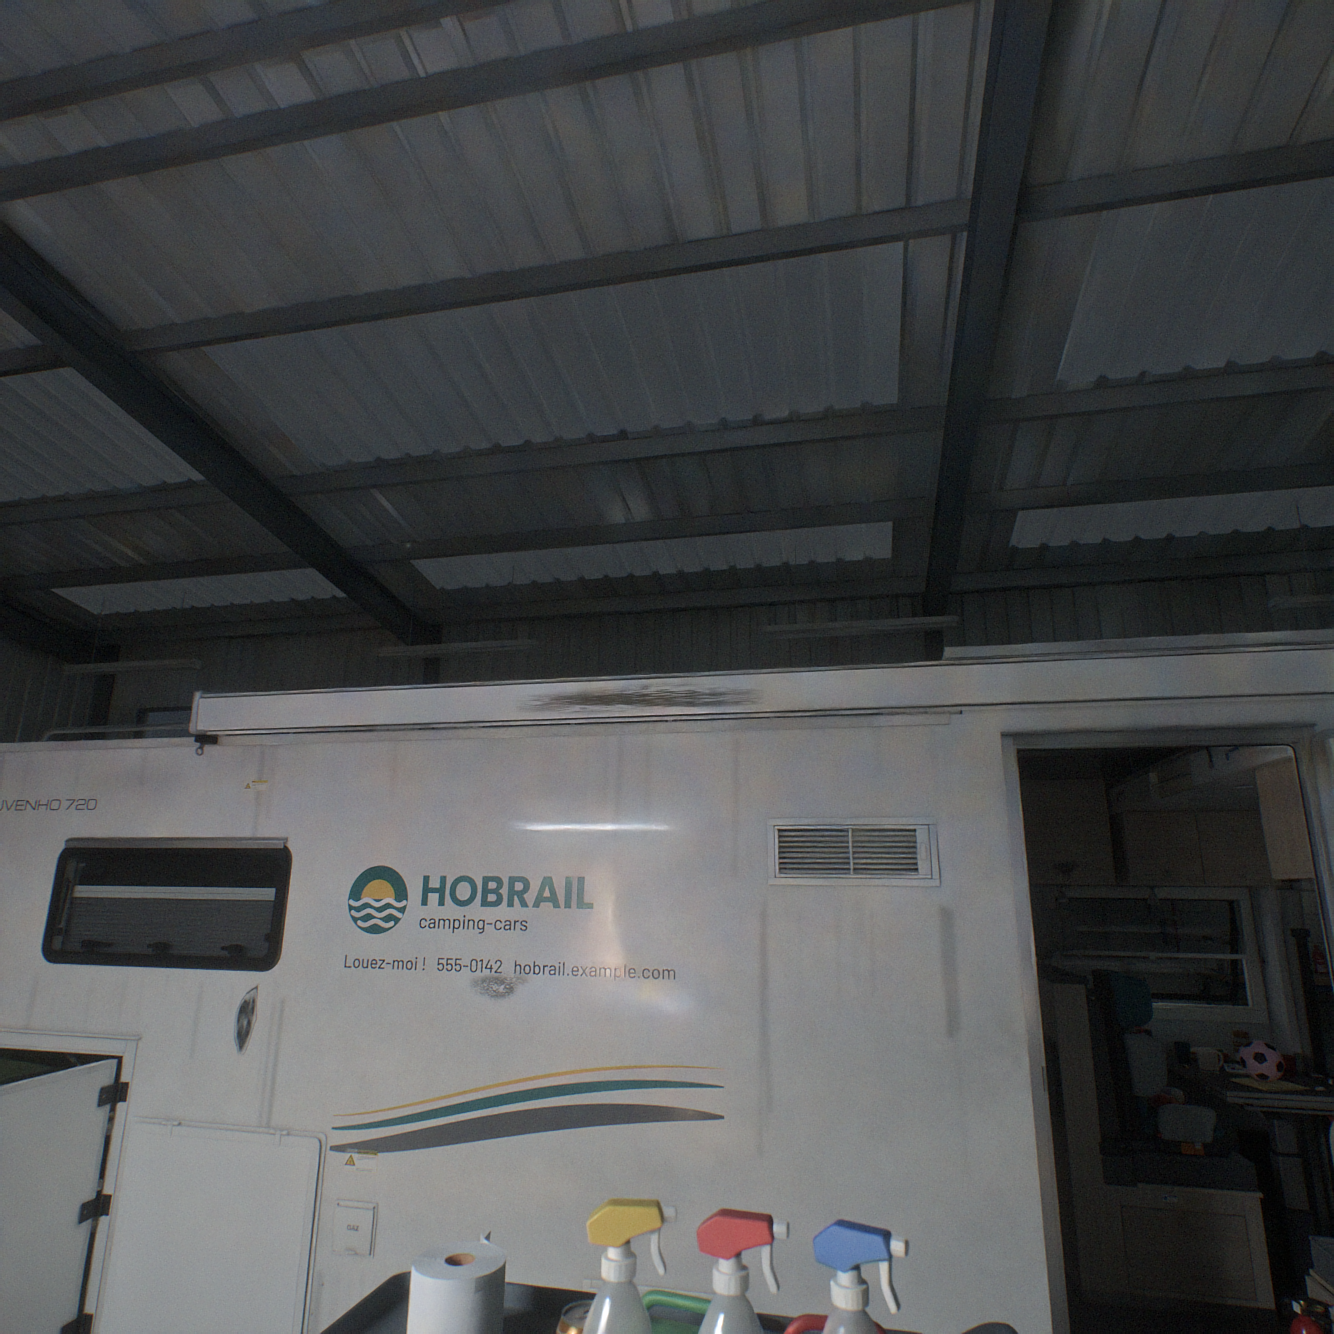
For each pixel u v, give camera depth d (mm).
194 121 4236
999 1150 2206
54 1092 2558
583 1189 2411
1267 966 4034
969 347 4762
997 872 2370
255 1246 2564
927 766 2482
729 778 2605
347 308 5154
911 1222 2211
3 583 8874
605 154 4295
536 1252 2398
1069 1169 3295
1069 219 4483
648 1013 2488
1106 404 5580
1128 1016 3409
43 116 4205
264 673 9871
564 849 2667
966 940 2345
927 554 7714
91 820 3096
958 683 2405
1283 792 2487
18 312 4840
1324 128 3983
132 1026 2855
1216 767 2866
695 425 6163
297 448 6630
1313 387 5309
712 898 2528
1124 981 3446
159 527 7837
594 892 2613
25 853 3126
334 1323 1089
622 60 3688
